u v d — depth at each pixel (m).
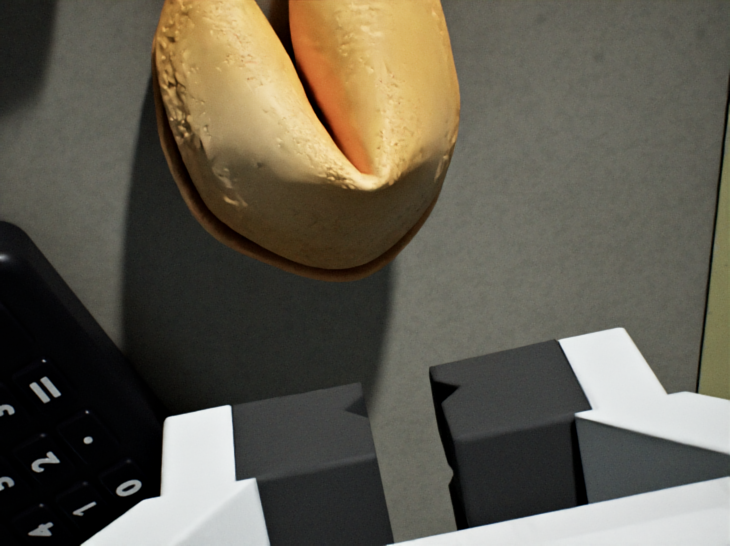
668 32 0.296
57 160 0.289
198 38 0.266
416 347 0.325
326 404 0.141
